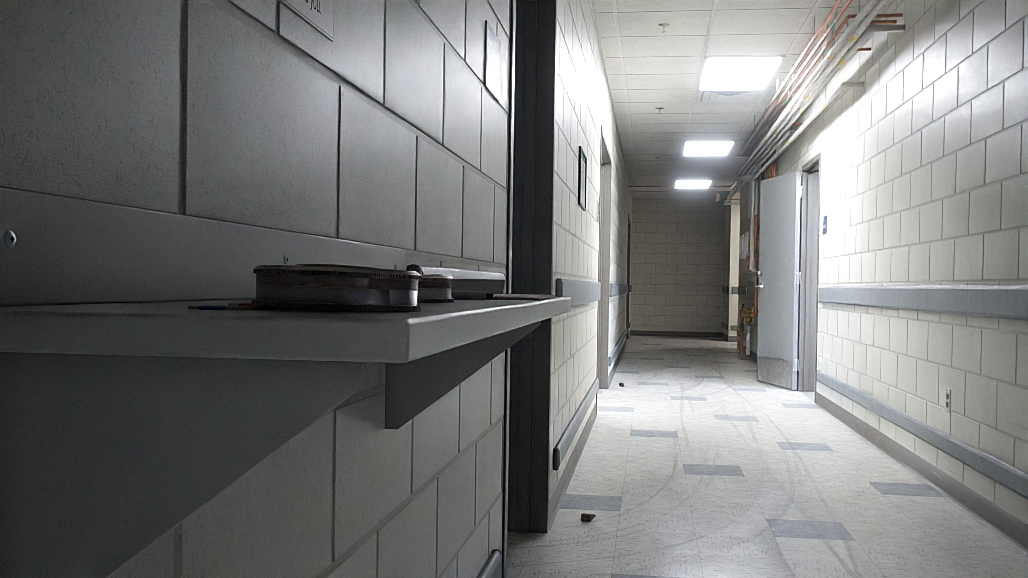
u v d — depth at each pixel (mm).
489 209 2351
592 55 6144
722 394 8860
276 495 1032
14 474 574
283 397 550
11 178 596
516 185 3800
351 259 1235
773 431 6614
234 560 929
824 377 7761
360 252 1273
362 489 1344
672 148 12205
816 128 8525
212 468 556
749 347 13179
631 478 4916
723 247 19027
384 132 1421
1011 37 3901
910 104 5417
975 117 4320
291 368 549
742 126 10460
